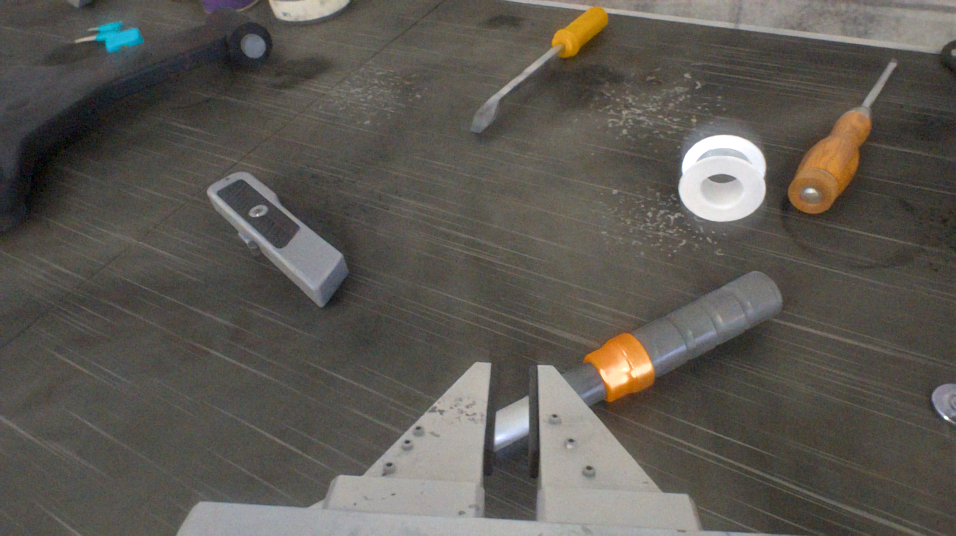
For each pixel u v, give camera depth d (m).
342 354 0.375
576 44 0.583
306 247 0.417
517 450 0.319
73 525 0.315
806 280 0.377
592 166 0.478
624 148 0.489
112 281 0.442
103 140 0.582
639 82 0.556
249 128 0.570
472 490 0.124
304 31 0.707
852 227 0.404
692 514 0.120
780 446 0.306
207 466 0.331
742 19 0.630
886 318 0.352
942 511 0.277
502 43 0.635
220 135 0.567
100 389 0.375
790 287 0.375
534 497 0.301
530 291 0.394
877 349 0.338
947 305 0.354
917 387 0.320
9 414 0.369
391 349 0.373
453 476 0.130
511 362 0.358
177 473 0.330
